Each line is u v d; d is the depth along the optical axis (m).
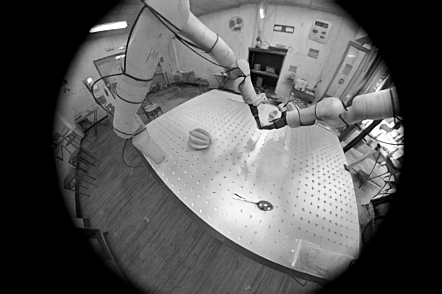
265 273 0.500
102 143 1.530
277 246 0.251
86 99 1.545
